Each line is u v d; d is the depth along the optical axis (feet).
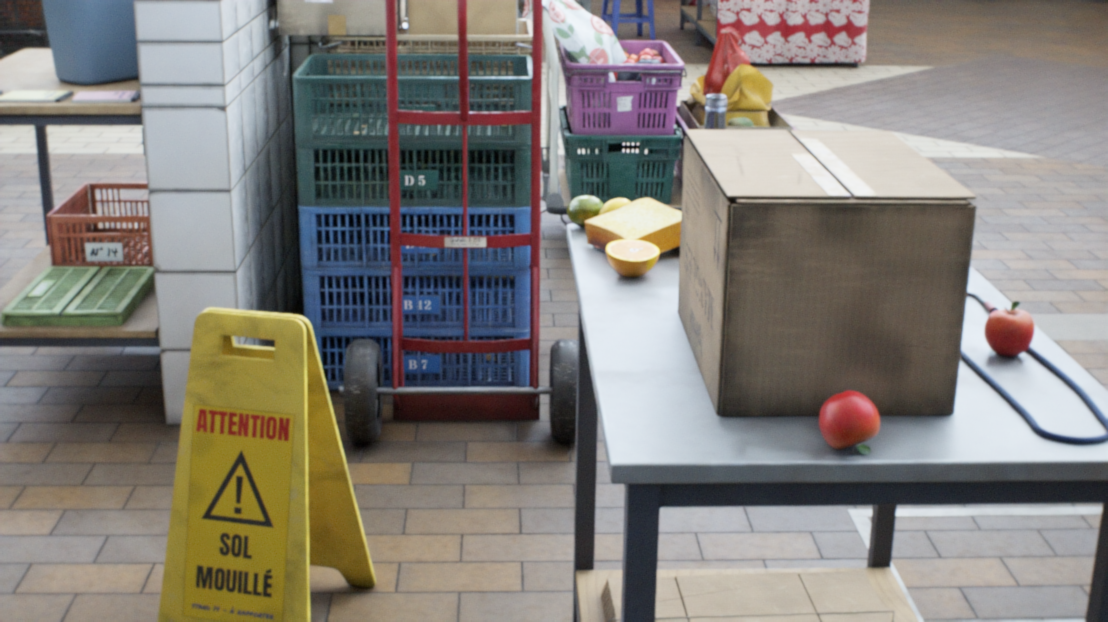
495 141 11.817
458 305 12.293
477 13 13.096
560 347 11.259
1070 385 5.511
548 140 17.941
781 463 4.830
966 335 6.086
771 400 5.183
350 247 12.731
